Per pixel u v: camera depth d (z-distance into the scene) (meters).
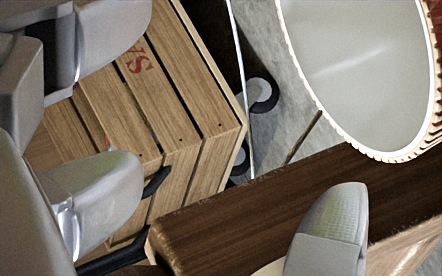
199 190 2.637
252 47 2.599
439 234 0.779
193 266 0.668
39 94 0.258
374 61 0.455
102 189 0.307
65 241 0.304
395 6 0.462
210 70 2.485
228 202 0.691
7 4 0.261
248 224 0.686
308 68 0.451
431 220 0.712
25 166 0.215
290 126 2.565
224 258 0.673
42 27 0.271
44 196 0.213
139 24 0.288
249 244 0.680
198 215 0.684
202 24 2.815
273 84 2.541
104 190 0.308
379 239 0.697
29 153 2.884
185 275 0.665
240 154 2.797
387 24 0.461
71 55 0.273
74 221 0.303
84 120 2.845
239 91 2.519
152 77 2.444
